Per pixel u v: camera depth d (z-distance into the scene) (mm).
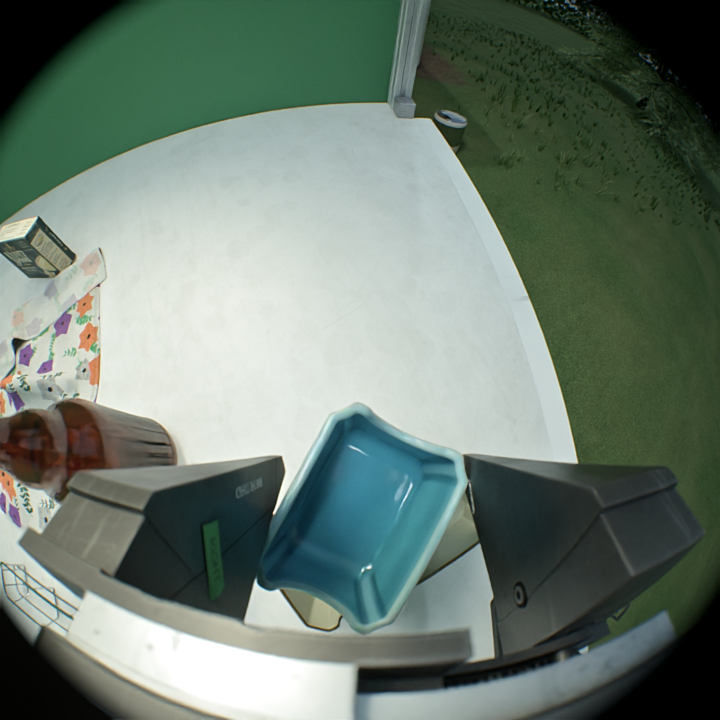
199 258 274
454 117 1319
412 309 266
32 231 190
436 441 232
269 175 315
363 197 307
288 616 183
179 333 249
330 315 261
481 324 266
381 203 305
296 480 115
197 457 218
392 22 247
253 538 91
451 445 232
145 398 229
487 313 270
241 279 268
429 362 252
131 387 231
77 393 222
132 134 318
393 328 260
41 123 201
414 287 274
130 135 318
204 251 277
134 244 279
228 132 348
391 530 158
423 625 184
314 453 119
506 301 276
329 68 315
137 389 231
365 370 247
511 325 268
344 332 256
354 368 247
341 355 250
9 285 259
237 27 218
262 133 345
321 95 360
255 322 255
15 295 254
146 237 282
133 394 229
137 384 232
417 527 131
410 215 302
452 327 263
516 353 259
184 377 237
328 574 138
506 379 251
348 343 254
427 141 353
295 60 292
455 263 285
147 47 195
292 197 303
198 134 348
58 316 246
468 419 239
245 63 277
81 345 238
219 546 67
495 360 256
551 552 52
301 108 371
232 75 290
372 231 292
